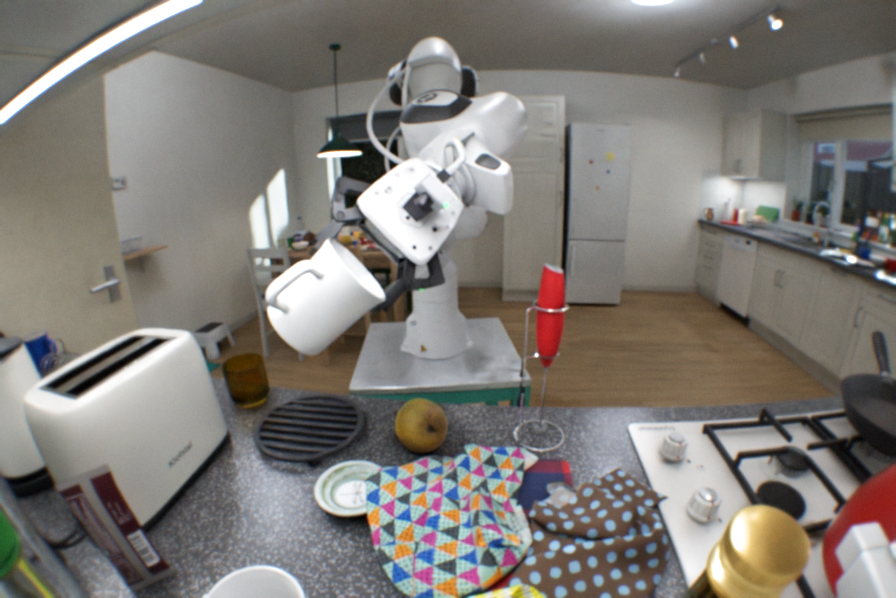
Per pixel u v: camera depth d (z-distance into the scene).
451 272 0.879
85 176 0.932
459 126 0.445
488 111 0.455
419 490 0.436
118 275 1.112
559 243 3.702
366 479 0.427
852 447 0.387
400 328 1.108
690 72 3.134
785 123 2.735
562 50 3.001
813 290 2.081
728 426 0.491
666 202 3.912
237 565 0.330
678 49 2.578
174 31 0.247
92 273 1.002
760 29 1.801
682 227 3.964
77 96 0.832
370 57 3.178
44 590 0.075
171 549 0.333
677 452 0.448
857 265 1.656
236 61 2.761
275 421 0.574
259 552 0.352
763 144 2.860
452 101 0.470
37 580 0.074
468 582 0.307
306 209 4.613
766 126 2.796
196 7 0.218
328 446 0.543
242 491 0.441
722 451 0.440
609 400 2.161
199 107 2.714
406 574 0.327
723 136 3.524
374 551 0.366
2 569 0.059
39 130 0.726
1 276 0.668
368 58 3.202
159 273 2.491
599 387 2.311
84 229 0.956
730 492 0.385
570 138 3.337
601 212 3.474
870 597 0.053
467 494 0.433
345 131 4.338
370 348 0.980
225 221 3.246
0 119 0.253
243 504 0.419
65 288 0.898
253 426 0.583
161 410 0.400
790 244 2.344
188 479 0.431
